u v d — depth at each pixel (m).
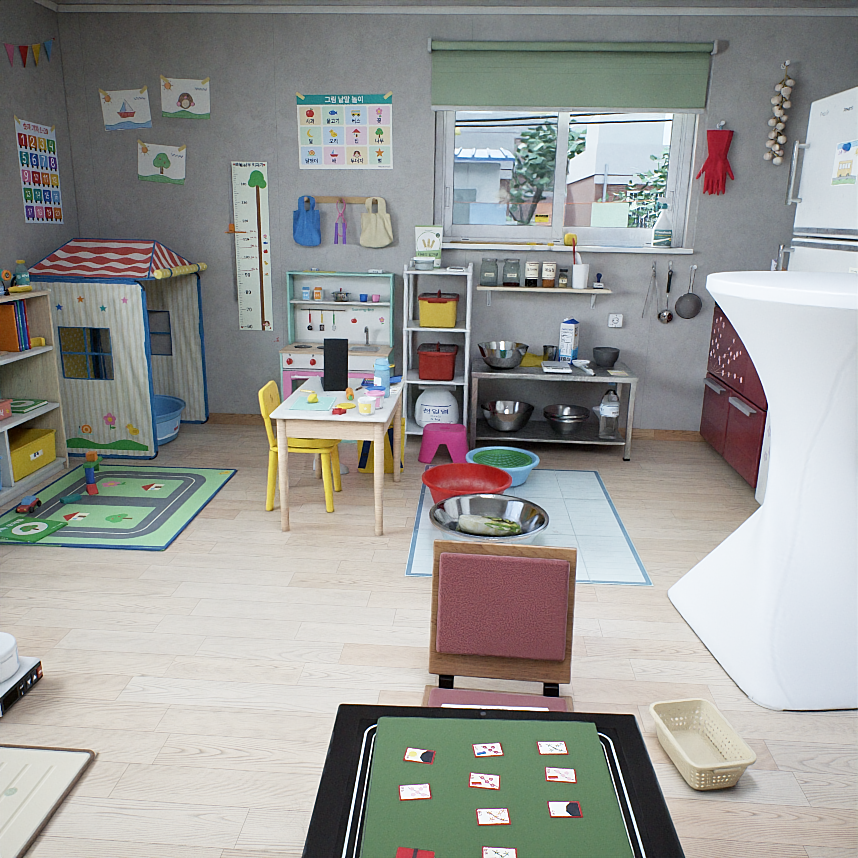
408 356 4.447
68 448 3.946
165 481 3.609
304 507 3.341
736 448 3.756
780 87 3.890
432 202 4.205
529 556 1.992
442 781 1.313
